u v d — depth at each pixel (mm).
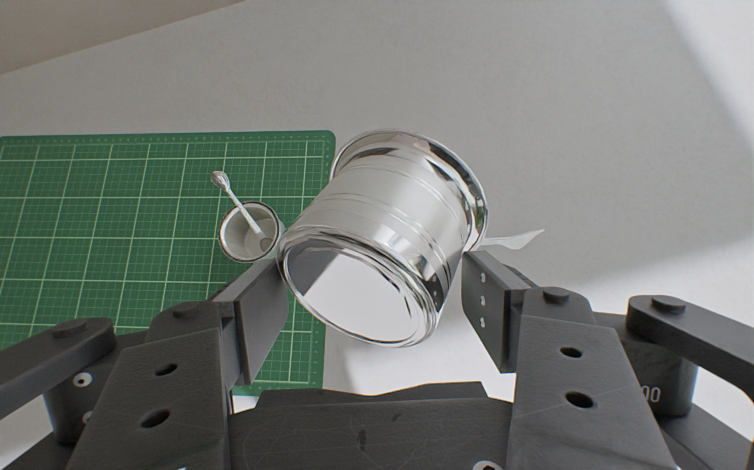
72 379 58
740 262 337
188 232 384
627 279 341
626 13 409
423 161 103
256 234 351
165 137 414
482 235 119
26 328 372
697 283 336
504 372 81
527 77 400
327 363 344
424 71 411
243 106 419
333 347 347
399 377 336
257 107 417
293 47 433
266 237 355
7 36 545
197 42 446
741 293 331
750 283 332
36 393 51
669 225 350
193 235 383
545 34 411
